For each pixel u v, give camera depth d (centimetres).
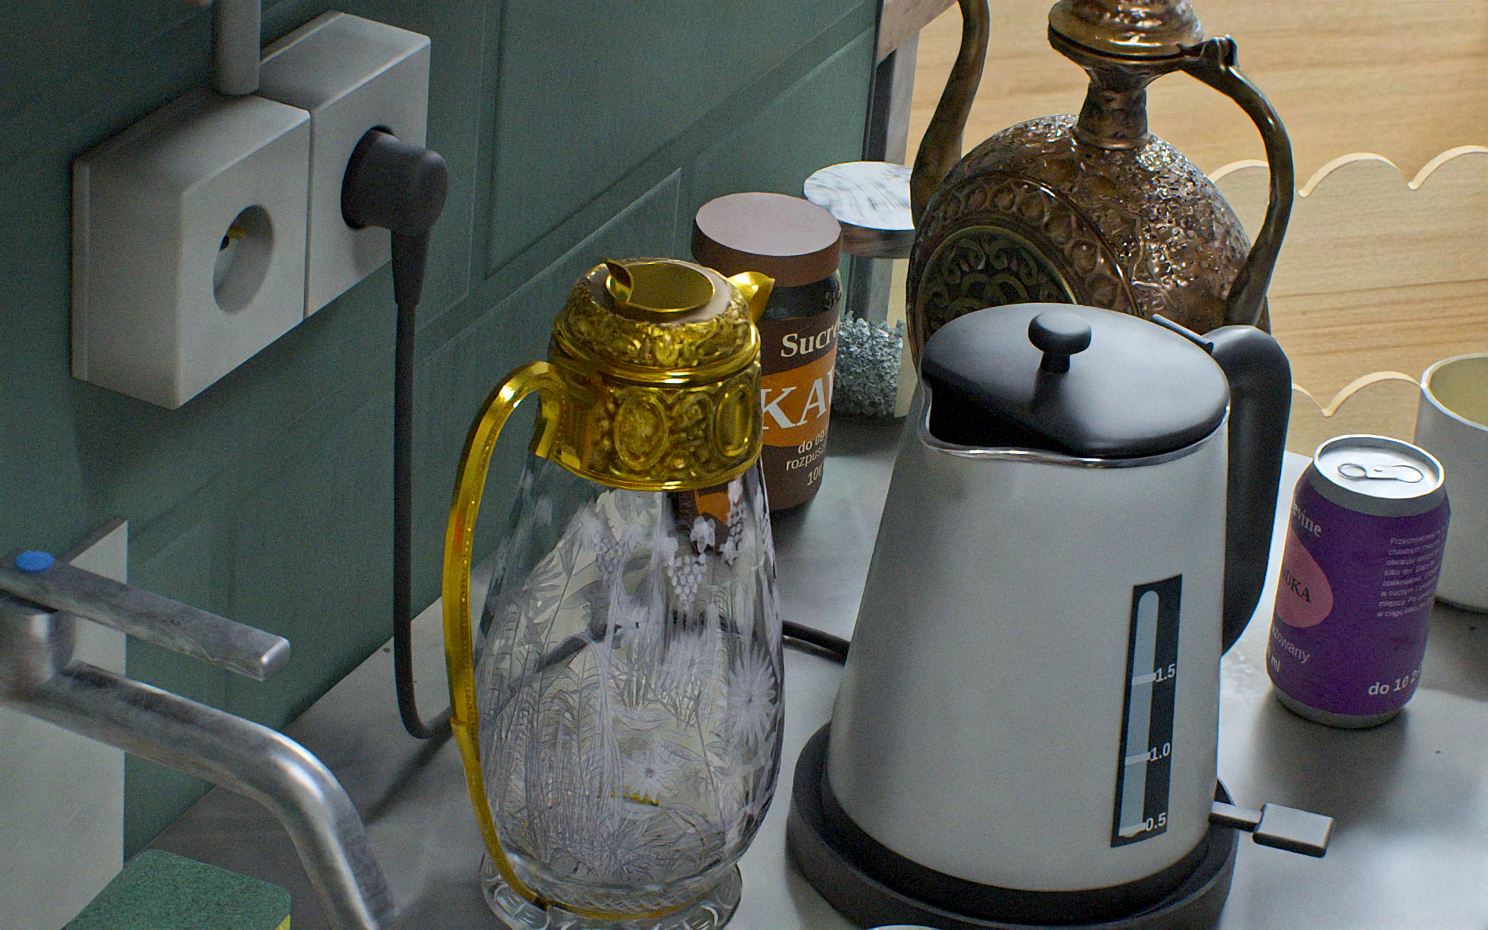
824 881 159.7
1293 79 327.9
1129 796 155.4
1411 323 331.6
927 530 152.7
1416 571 170.7
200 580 158.6
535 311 180.0
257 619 163.9
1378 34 328.5
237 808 162.2
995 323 156.2
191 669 160.0
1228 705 175.7
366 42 152.0
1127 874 157.0
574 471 147.2
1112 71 170.4
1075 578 151.1
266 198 144.7
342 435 166.2
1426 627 173.6
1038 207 173.6
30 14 136.1
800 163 203.9
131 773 157.9
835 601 180.5
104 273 142.2
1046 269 173.2
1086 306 158.9
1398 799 170.2
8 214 138.4
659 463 146.2
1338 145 332.5
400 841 161.2
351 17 154.0
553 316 181.9
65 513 147.6
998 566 151.4
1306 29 326.0
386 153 150.0
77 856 153.5
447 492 176.9
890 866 158.1
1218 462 153.1
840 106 206.8
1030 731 153.5
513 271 176.9
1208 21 322.6
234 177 142.2
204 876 152.4
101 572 149.0
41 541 146.6
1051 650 152.2
